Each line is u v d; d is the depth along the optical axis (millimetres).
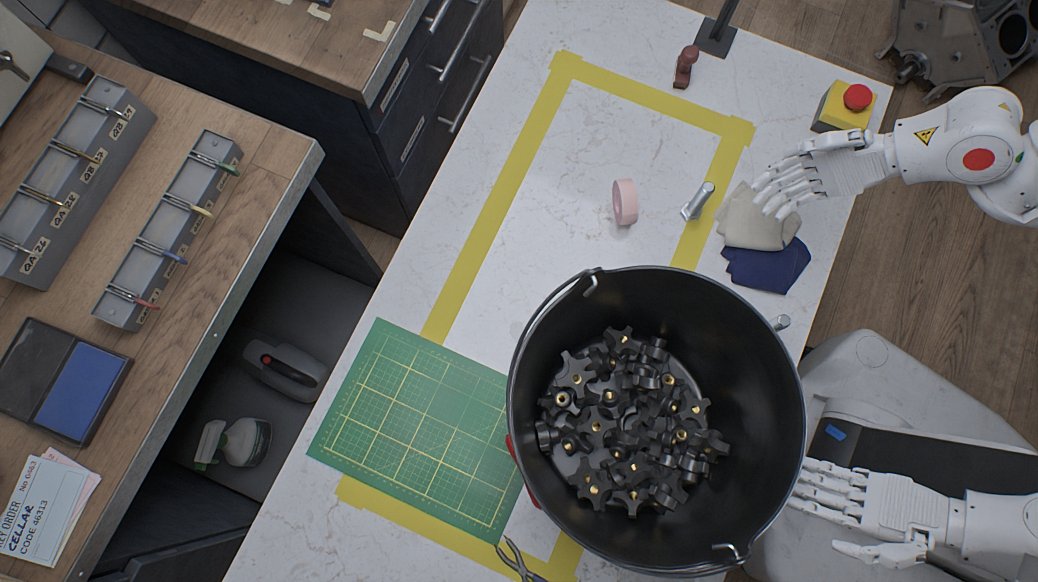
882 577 1200
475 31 1366
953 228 1777
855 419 1200
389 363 946
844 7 1954
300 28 931
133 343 774
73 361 754
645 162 1032
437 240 997
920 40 1748
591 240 998
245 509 1392
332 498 900
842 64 1904
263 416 1536
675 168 1030
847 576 1200
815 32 1931
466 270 985
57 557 713
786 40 1923
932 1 1636
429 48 1161
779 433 751
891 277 1741
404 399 933
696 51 1001
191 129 846
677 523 806
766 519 692
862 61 1907
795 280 976
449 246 994
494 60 1589
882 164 781
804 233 1004
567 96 1061
